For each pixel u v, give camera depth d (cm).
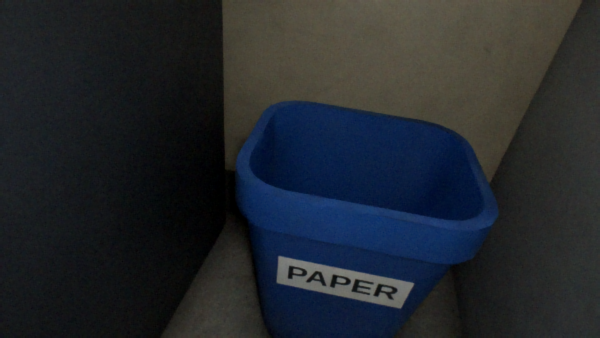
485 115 49.8
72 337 29.9
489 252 49.8
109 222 31.5
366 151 47.1
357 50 48.7
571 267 32.6
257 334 49.6
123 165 31.8
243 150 35.0
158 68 34.0
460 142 41.3
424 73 48.4
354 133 46.2
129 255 35.9
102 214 30.4
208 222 56.4
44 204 24.1
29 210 23.1
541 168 41.2
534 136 44.3
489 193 33.5
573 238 33.2
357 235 30.8
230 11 49.4
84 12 24.0
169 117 37.9
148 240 39.0
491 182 54.2
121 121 30.2
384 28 46.5
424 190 46.7
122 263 34.9
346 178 49.4
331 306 39.9
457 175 39.9
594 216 31.1
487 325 45.9
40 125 22.5
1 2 18.6
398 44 47.2
